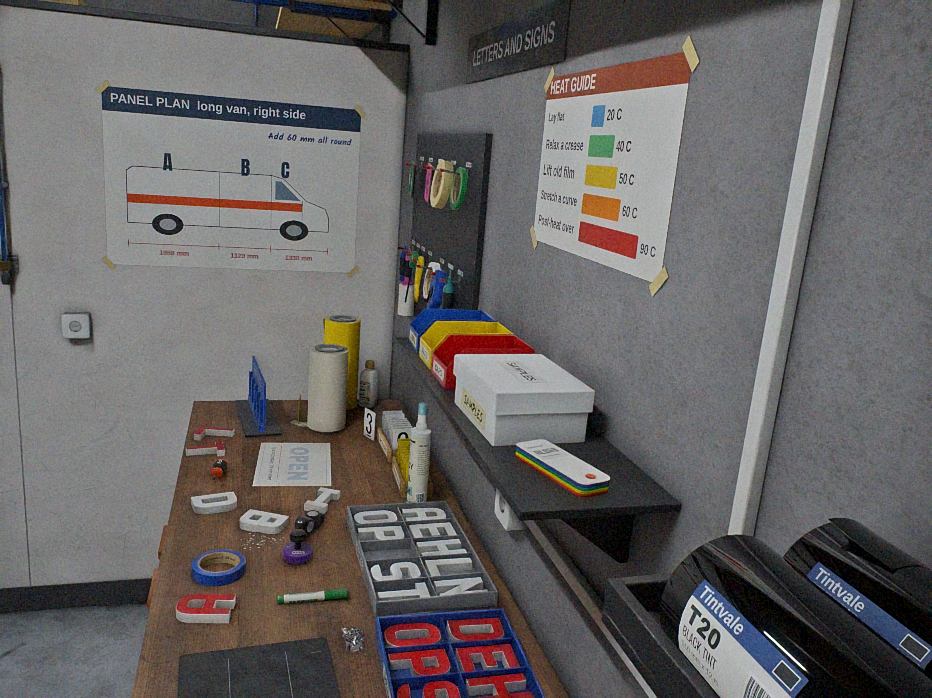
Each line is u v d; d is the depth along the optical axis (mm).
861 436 697
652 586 657
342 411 2381
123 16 2436
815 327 754
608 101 1192
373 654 1358
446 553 1675
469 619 1444
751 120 854
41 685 2478
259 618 1434
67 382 2680
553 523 1393
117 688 2492
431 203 2066
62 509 2787
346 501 1931
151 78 2507
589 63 1263
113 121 2509
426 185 2206
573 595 1305
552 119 1412
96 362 2688
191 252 2677
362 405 2629
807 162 742
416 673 1287
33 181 2494
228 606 1453
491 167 1769
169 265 2669
